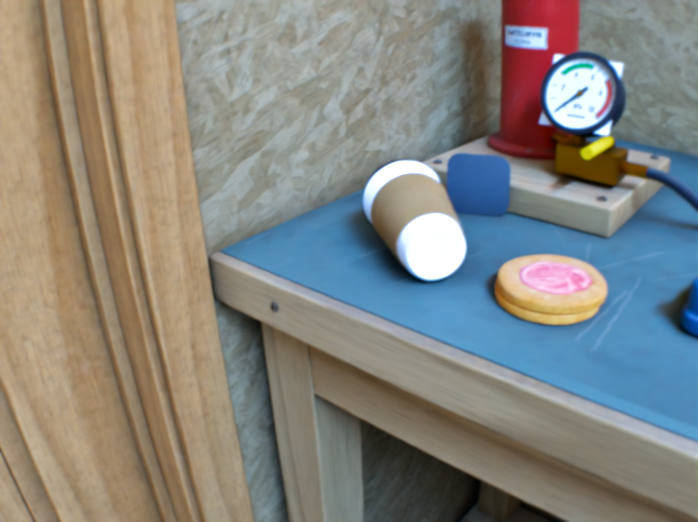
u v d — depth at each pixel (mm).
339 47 563
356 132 613
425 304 425
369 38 589
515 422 351
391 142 657
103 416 546
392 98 639
